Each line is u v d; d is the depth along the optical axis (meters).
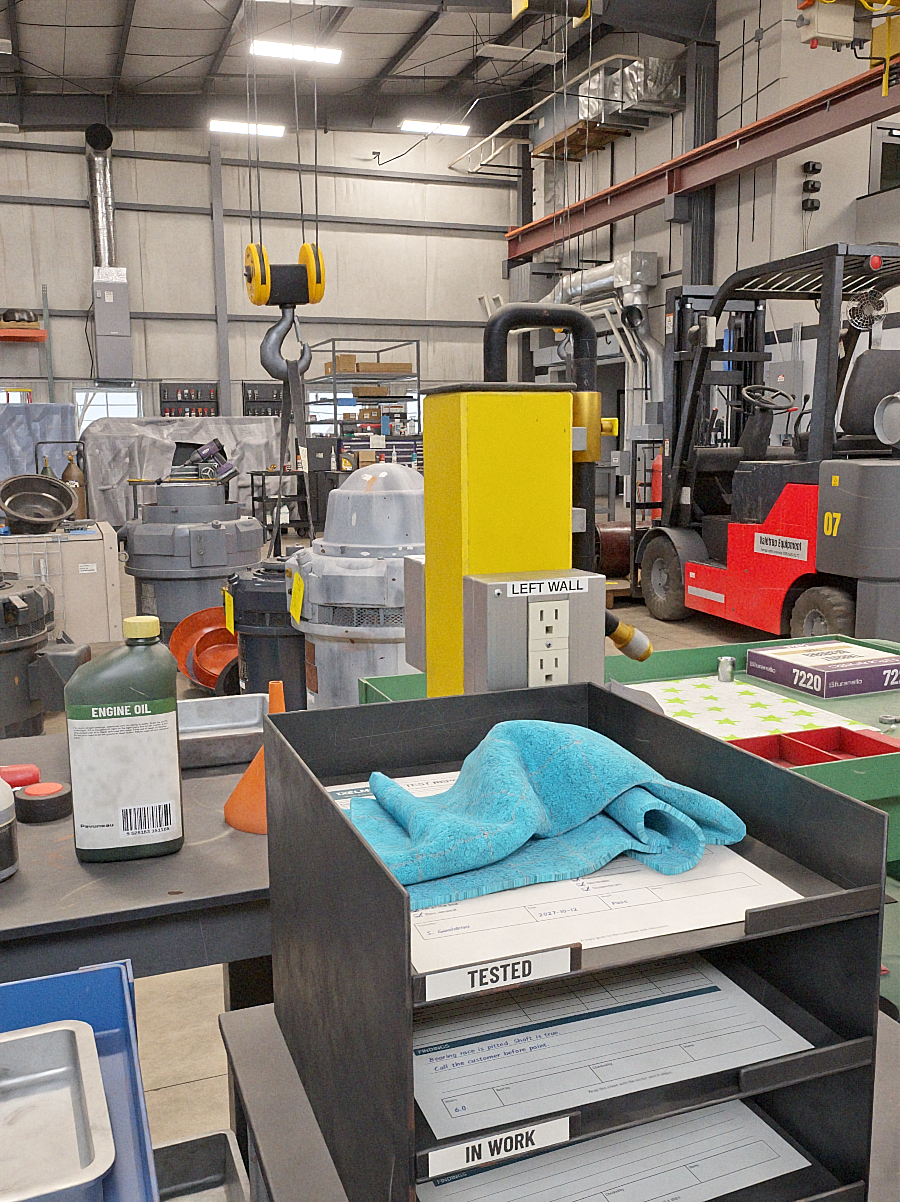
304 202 20.111
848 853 0.571
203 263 19.615
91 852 1.018
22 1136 0.633
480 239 21.429
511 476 0.869
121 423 13.849
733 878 0.588
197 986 2.482
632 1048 0.575
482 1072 0.555
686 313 7.248
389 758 0.790
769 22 14.199
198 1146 1.529
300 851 0.658
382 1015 0.500
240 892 0.959
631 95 15.919
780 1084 0.544
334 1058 0.605
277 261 20.087
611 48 18.038
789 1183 0.593
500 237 21.577
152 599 5.744
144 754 1.015
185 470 13.861
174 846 1.042
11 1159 0.613
